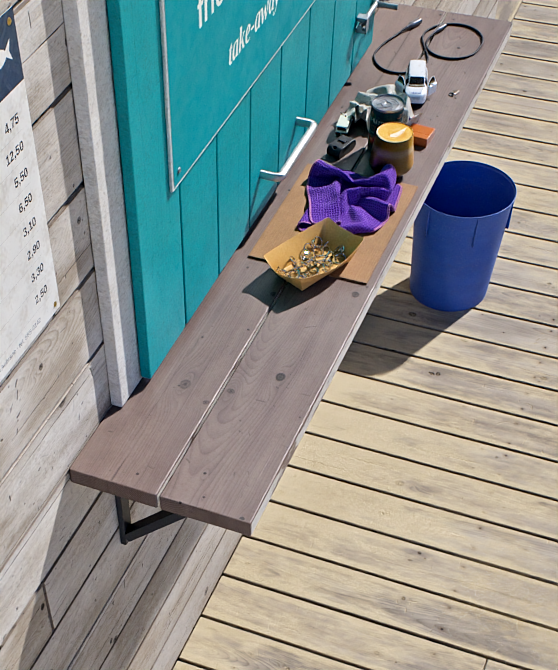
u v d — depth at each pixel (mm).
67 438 1811
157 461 1853
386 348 3535
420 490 3154
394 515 3098
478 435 3286
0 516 1669
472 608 2895
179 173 1794
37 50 1401
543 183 4070
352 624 2871
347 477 3191
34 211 1500
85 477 1844
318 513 3110
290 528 3077
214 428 1899
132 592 2343
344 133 2433
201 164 1888
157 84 1642
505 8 4874
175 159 1763
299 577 2968
